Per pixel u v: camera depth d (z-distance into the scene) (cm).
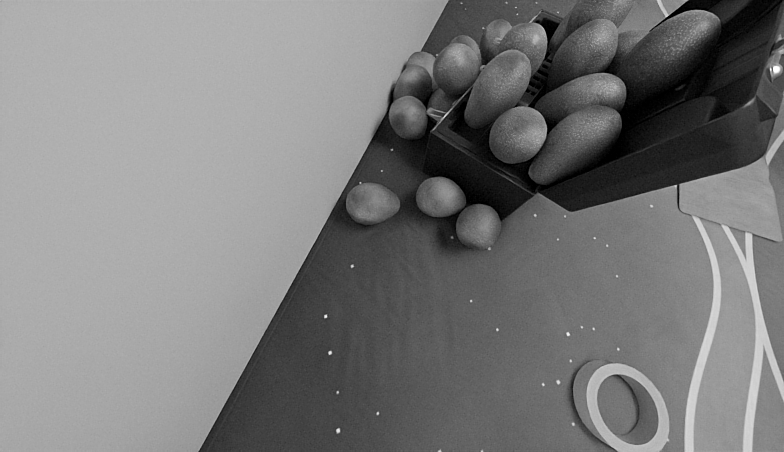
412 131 38.9
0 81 8.3
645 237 39.7
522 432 30.5
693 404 31.8
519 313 35.4
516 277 37.2
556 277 37.2
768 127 15.9
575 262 38.1
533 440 30.2
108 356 15.1
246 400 31.2
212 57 14.3
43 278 11.1
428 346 33.7
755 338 34.7
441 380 32.3
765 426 31.1
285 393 31.6
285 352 33.2
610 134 23.8
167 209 15.1
